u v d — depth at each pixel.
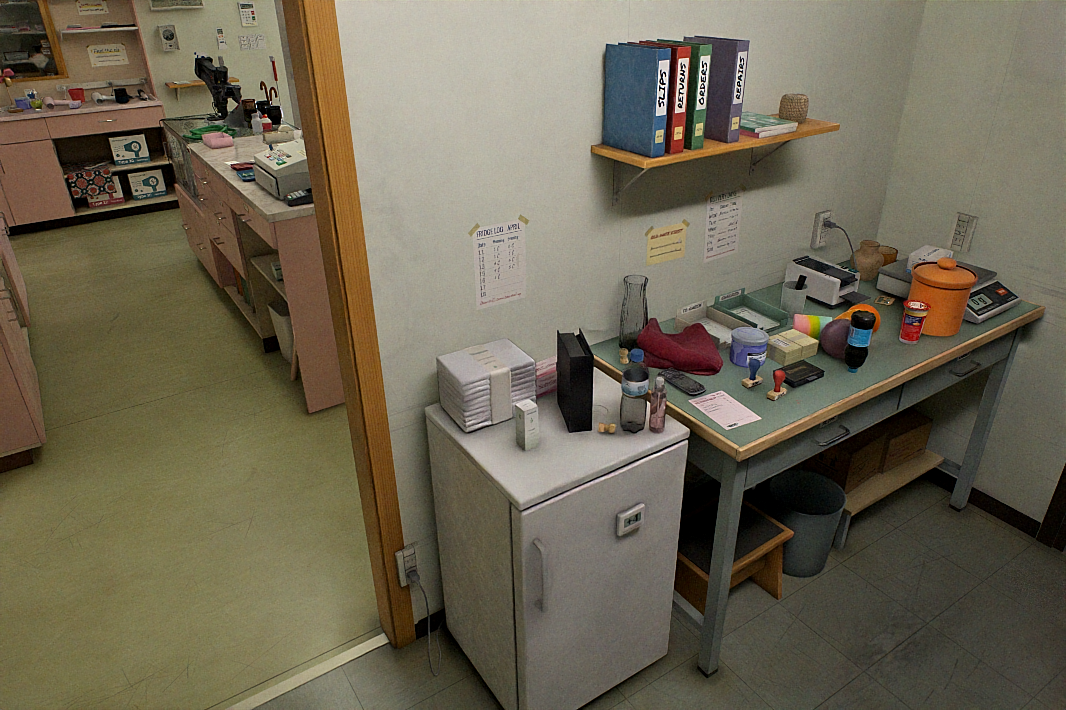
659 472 1.738
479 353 1.785
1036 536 2.542
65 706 2.029
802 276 2.230
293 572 2.460
